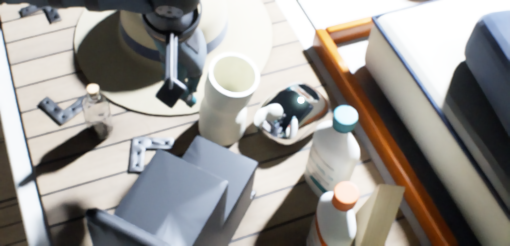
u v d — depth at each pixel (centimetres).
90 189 90.4
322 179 88.6
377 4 118.4
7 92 100.1
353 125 80.4
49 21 109.4
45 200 88.7
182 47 71.6
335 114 80.4
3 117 97.2
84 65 103.3
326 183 88.4
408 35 97.1
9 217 151.4
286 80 105.4
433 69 93.2
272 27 112.5
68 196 89.4
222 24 104.0
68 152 93.8
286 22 113.5
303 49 109.9
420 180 95.7
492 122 88.1
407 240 89.5
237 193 78.8
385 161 96.5
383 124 97.2
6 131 95.7
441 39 97.2
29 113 97.4
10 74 102.3
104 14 109.7
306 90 97.9
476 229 87.5
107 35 106.5
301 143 98.1
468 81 92.4
